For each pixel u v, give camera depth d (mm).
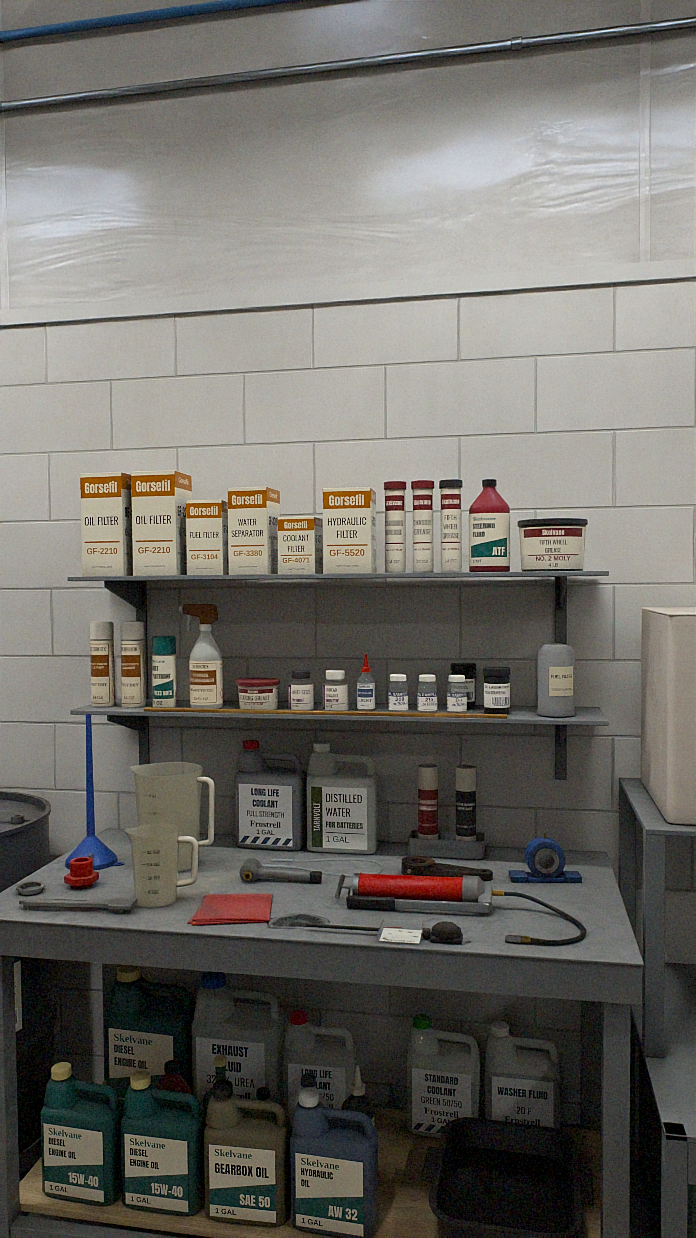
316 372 2514
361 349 2487
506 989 1758
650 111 2318
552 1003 2462
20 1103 2337
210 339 2570
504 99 2386
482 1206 2015
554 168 2369
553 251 2379
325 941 1822
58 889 2147
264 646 2577
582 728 2416
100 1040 2729
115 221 2610
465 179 2414
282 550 2351
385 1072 2562
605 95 2337
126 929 1904
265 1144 1993
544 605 2422
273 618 2569
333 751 2551
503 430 2423
